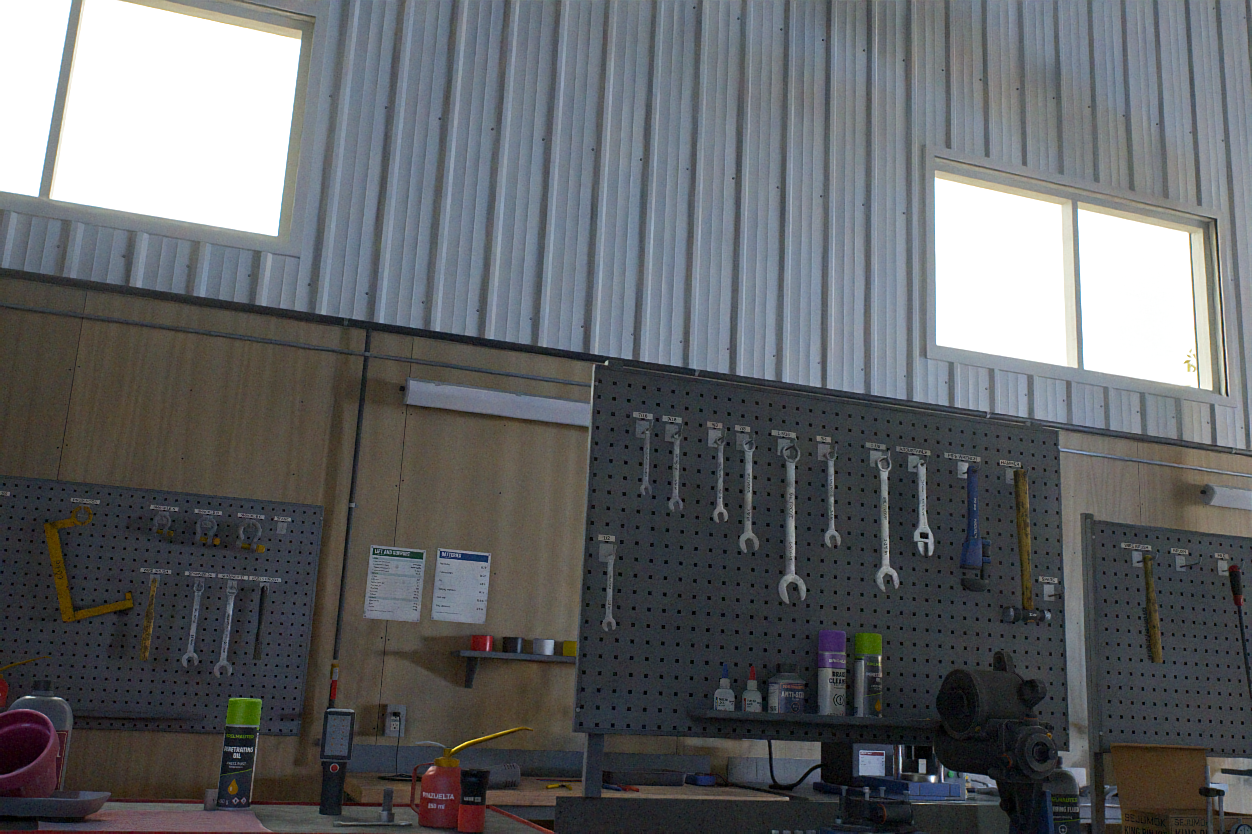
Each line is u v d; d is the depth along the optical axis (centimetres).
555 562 489.7
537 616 482.8
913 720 288.3
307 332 473.4
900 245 582.1
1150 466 606.1
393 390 480.7
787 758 504.3
